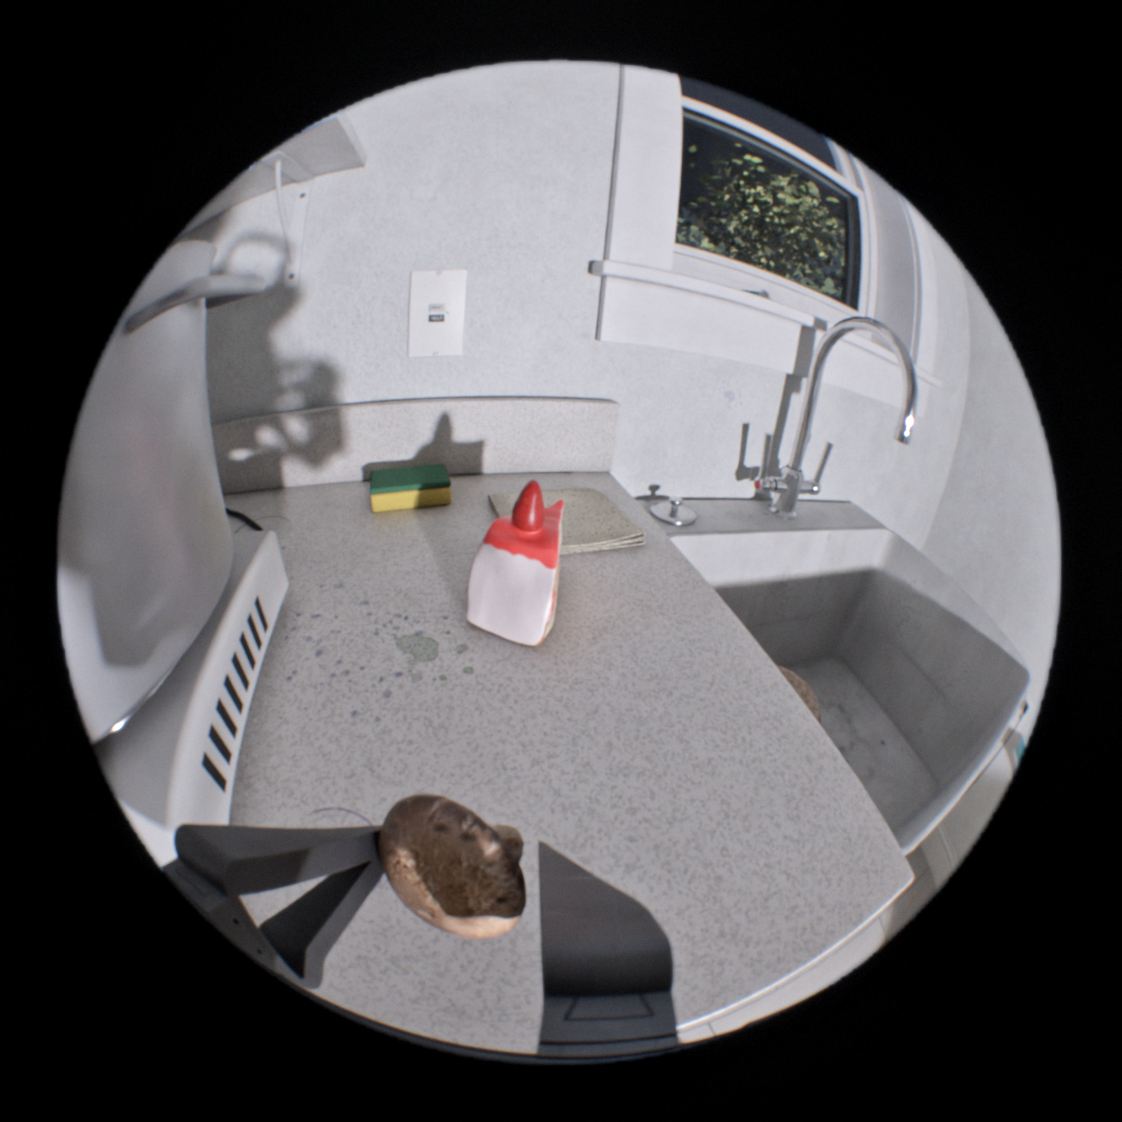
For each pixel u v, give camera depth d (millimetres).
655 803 214
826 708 726
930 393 724
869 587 766
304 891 142
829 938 124
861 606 787
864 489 818
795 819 199
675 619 353
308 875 72
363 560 386
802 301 693
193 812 116
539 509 309
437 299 461
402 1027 83
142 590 121
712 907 158
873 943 529
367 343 472
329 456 507
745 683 295
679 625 347
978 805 613
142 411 105
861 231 603
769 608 711
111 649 101
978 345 631
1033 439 495
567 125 354
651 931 51
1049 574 486
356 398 506
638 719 265
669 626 345
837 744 649
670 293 510
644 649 321
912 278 558
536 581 304
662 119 344
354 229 383
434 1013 99
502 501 493
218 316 378
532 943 143
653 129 357
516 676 289
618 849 189
